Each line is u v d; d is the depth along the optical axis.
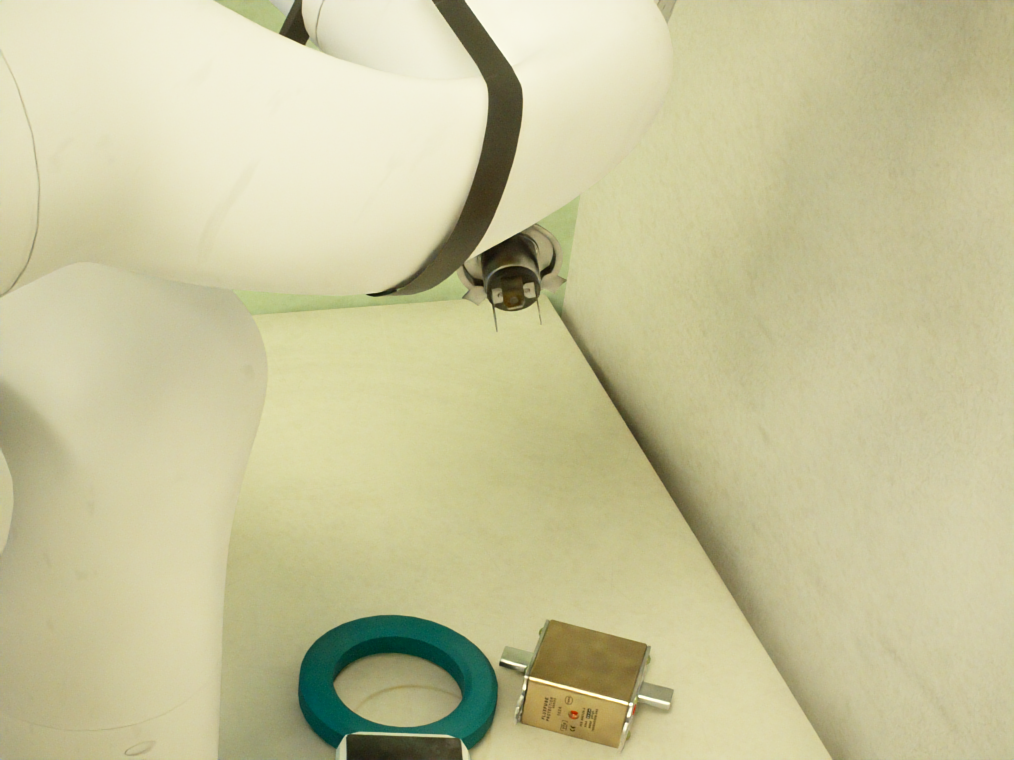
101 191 0.429
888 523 0.873
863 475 0.891
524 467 1.067
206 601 0.653
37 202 0.413
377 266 0.483
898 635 0.871
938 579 0.835
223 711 0.886
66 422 0.573
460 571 0.988
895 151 0.839
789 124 0.929
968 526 0.809
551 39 0.503
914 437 0.845
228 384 0.595
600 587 0.991
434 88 0.458
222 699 0.892
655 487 1.066
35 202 0.413
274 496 1.020
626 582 0.996
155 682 0.649
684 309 1.062
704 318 1.039
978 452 0.797
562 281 0.802
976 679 0.812
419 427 1.086
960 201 0.794
